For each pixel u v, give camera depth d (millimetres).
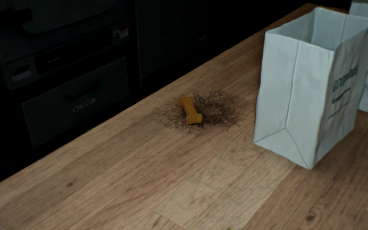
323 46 547
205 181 474
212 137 548
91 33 1893
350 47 452
